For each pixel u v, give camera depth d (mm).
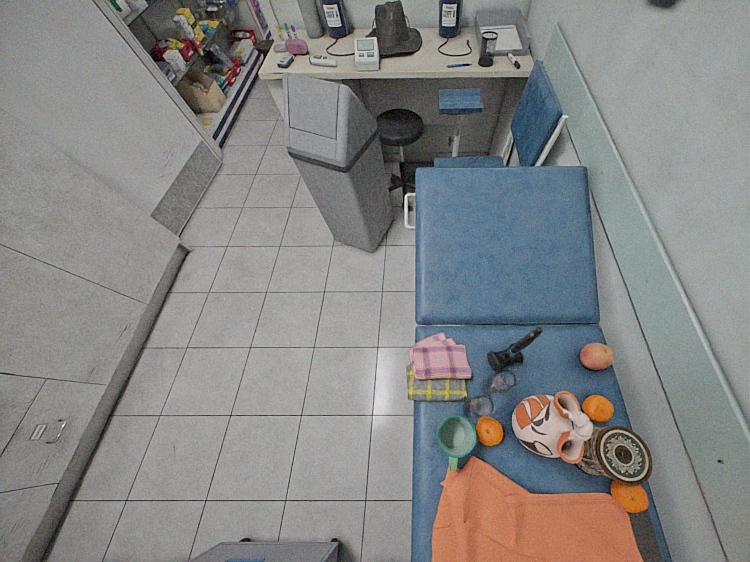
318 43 1298
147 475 1189
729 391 435
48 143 1053
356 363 1398
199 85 2099
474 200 774
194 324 1500
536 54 1218
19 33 1064
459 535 516
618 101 697
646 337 596
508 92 1529
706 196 478
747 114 416
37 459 1020
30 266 1004
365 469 1193
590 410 596
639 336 631
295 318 1511
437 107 1679
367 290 1586
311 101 1021
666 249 559
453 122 1764
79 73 1243
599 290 777
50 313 1056
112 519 1122
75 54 1226
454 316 733
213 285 1608
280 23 1352
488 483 566
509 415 631
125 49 1413
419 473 581
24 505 986
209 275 1639
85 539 1094
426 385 628
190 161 1813
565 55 940
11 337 957
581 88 844
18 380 973
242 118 2333
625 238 658
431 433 613
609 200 716
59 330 1082
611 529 531
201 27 2068
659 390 577
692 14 502
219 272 1648
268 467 1199
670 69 548
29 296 1001
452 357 657
